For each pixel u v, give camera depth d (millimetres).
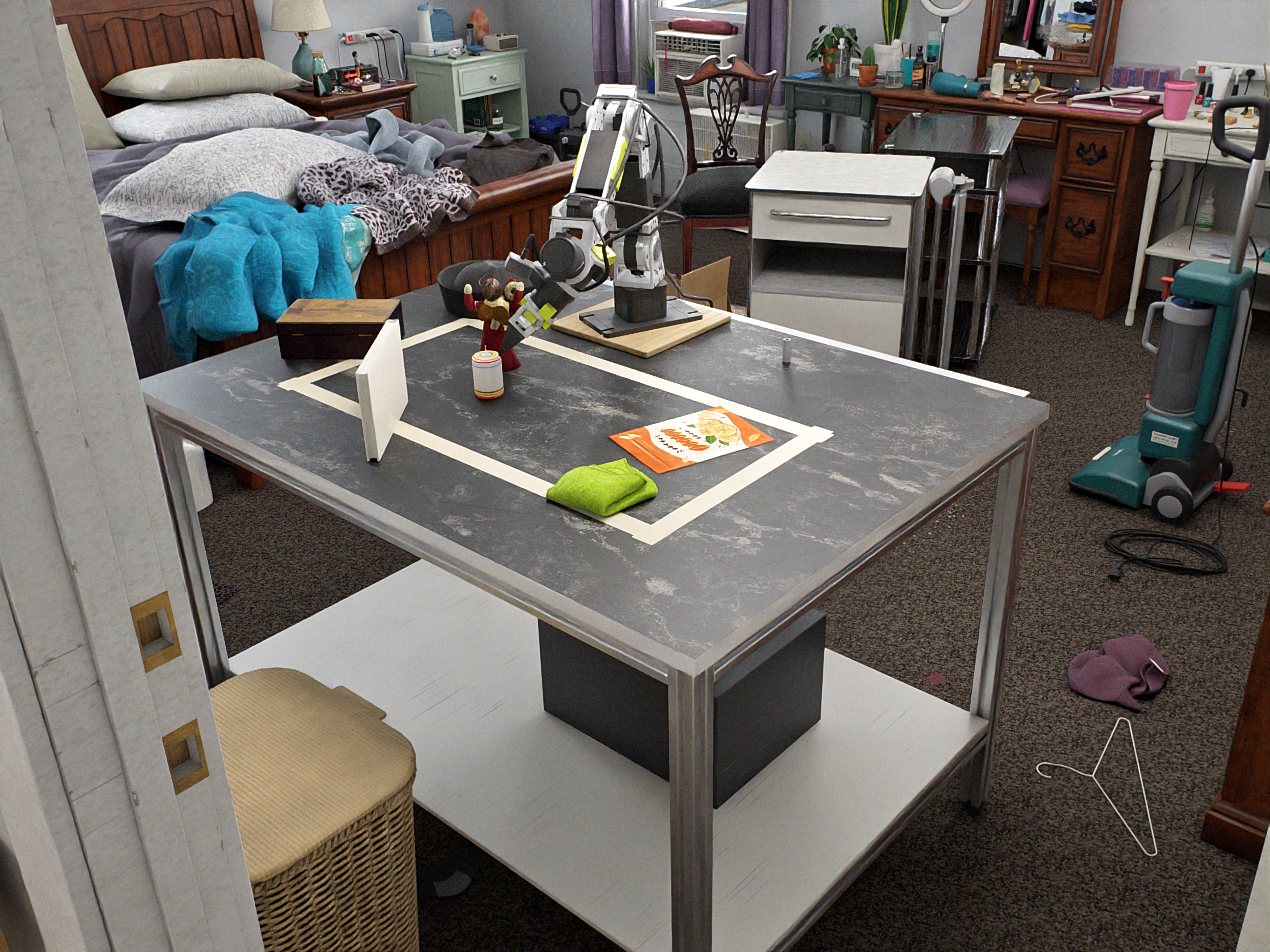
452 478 1830
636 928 1863
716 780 2054
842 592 3093
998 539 2122
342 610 2649
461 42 6346
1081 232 4665
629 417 2009
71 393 958
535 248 2035
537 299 2028
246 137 3954
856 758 2192
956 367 4372
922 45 5011
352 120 4926
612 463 1801
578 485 1734
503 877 2270
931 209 4713
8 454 946
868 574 3166
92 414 988
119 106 5202
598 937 2143
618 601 1525
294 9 5543
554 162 4501
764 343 2289
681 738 1512
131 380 1011
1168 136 4347
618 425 1983
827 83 5264
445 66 6145
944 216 4624
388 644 2533
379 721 1736
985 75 5073
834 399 2056
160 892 1165
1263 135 3005
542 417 2016
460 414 2034
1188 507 3310
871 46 5487
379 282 3843
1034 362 4396
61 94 907
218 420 2032
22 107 884
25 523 972
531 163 4325
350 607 2659
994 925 2151
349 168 3869
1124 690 2671
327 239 3463
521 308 1981
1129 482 3399
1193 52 4654
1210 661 2813
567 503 1740
